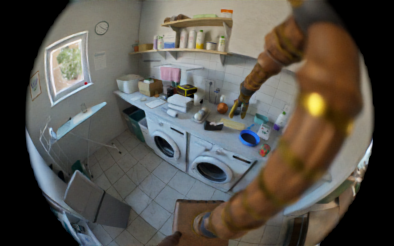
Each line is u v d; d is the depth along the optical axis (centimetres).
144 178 122.3
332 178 32.2
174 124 93.8
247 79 43.2
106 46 98.2
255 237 58.0
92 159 116.5
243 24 55.1
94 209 29.4
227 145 75.6
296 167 7.0
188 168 133.9
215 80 120.9
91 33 61.6
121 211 60.7
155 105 113.3
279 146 10.2
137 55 149.4
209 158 93.6
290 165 7.6
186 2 81.5
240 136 80.1
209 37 98.6
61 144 61.5
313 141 5.8
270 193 9.3
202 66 118.4
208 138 81.5
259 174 12.7
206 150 94.3
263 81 34.1
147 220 74.3
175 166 146.1
